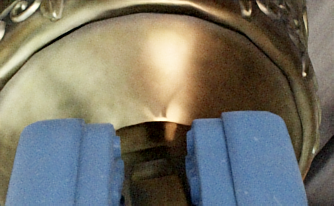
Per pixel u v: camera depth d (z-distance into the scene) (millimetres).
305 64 120
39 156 83
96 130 88
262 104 116
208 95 111
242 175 79
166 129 106
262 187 77
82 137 86
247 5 114
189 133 89
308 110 122
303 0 153
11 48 111
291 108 121
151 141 104
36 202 77
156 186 87
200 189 79
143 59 109
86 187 79
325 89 209
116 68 109
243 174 79
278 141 84
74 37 110
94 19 109
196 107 109
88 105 109
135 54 109
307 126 123
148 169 104
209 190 78
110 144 85
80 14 109
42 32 110
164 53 110
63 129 87
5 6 119
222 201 76
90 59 110
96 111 109
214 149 84
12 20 113
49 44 111
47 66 111
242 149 82
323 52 203
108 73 109
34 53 111
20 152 85
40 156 83
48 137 85
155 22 110
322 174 226
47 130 87
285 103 119
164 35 110
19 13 114
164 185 87
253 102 115
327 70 206
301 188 79
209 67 111
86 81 109
